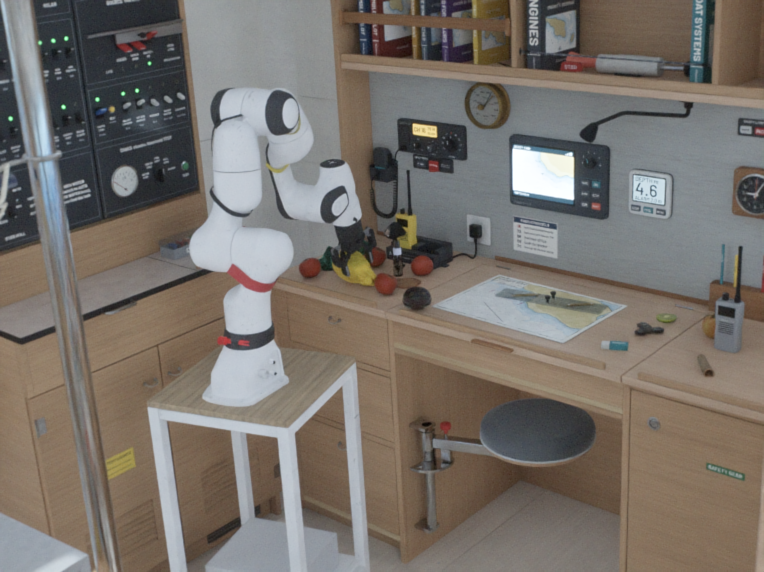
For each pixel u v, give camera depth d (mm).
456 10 3151
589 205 3049
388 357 3082
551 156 3082
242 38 3724
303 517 3566
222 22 3648
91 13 2949
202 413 2647
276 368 2749
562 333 2798
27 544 1939
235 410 2630
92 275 3111
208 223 2640
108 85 3031
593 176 3013
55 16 2871
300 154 2793
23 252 2932
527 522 3470
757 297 2789
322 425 3357
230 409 2636
